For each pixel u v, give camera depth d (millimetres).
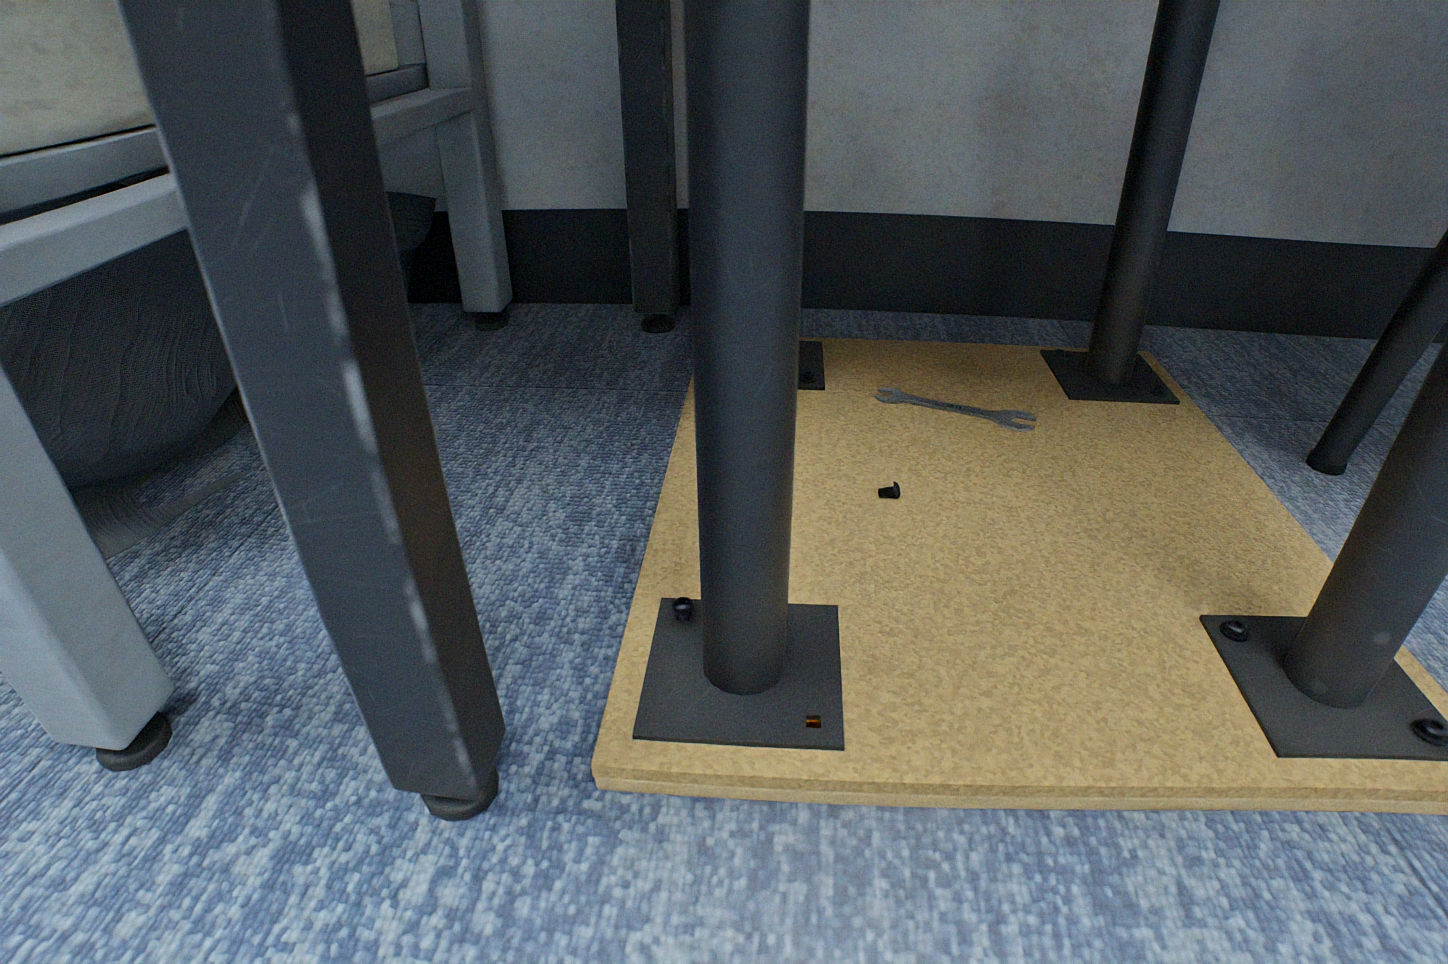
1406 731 323
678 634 389
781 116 229
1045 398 606
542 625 425
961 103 696
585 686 388
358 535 236
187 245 517
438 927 282
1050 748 329
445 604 271
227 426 612
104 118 343
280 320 199
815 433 561
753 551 312
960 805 324
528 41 701
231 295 196
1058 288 776
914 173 735
